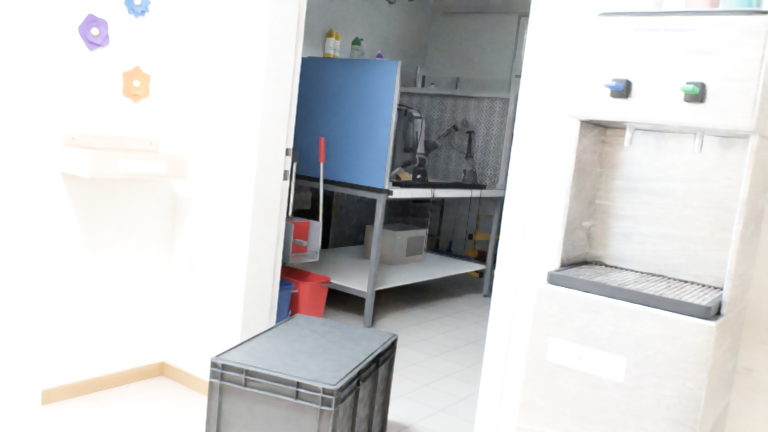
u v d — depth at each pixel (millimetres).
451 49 7042
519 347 1920
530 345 1471
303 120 4115
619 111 1374
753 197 1357
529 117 1878
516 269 1914
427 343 3773
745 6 1322
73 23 2350
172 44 2680
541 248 1872
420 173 4113
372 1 6361
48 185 2371
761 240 1556
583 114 1418
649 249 1578
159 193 2743
